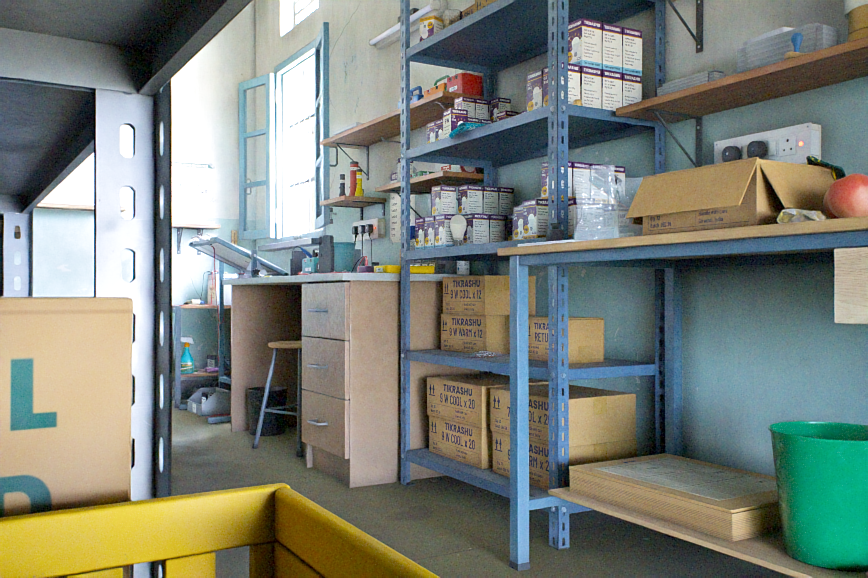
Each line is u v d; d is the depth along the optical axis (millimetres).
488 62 3119
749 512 1717
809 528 1540
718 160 2204
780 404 2099
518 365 2047
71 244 5068
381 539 2308
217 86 5528
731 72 2233
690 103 2160
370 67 4127
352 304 2928
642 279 2511
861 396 1917
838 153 1967
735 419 2217
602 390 2539
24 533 302
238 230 5593
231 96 5576
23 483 340
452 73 3458
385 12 3987
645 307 2500
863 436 1663
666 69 2432
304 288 3248
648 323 2489
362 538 275
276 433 4020
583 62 2353
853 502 1501
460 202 2961
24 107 701
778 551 1628
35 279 4968
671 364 2328
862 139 1917
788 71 1860
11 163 997
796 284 2061
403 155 2963
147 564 536
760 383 2150
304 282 3408
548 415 2360
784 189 1494
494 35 2797
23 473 340
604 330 2655
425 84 3653
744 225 1522
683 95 2087
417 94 3486
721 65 2261
